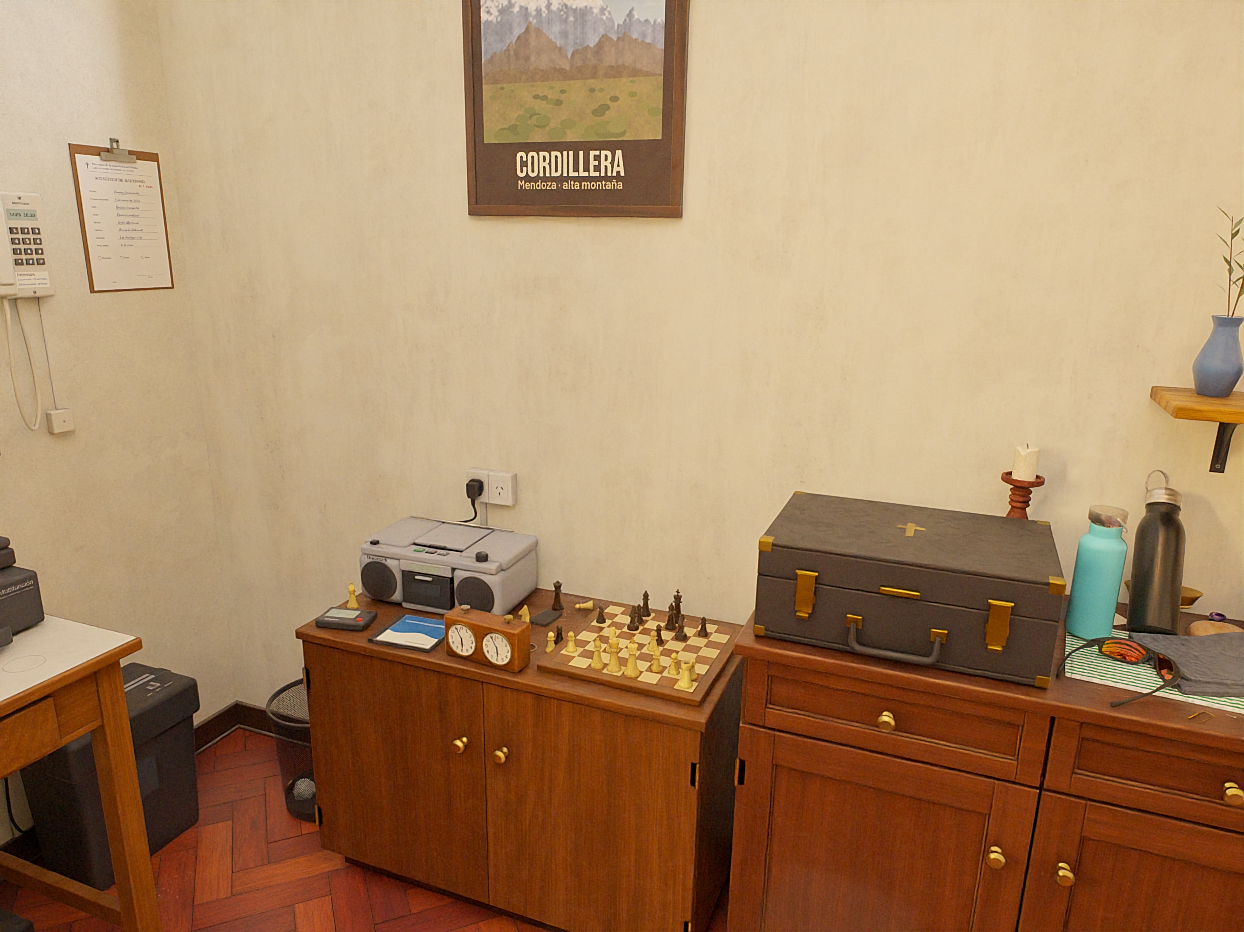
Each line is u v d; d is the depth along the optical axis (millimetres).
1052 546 1350
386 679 1747
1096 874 1278
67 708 1411
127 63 1994
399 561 1887
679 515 1862
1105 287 1462
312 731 1865
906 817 1370
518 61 1731
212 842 2066
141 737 1921
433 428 2044
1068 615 1416
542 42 1703
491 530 1997
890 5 1478
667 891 1613
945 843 1356
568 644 1691
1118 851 1258
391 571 1888
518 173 1790
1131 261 1439
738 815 1475
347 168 1957
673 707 1527
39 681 1339
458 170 1856
